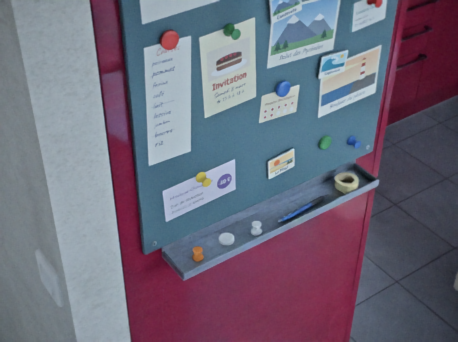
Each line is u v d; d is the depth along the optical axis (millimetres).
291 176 1379
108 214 1129
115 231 1158
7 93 1032
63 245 1107
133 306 1318
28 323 1626
